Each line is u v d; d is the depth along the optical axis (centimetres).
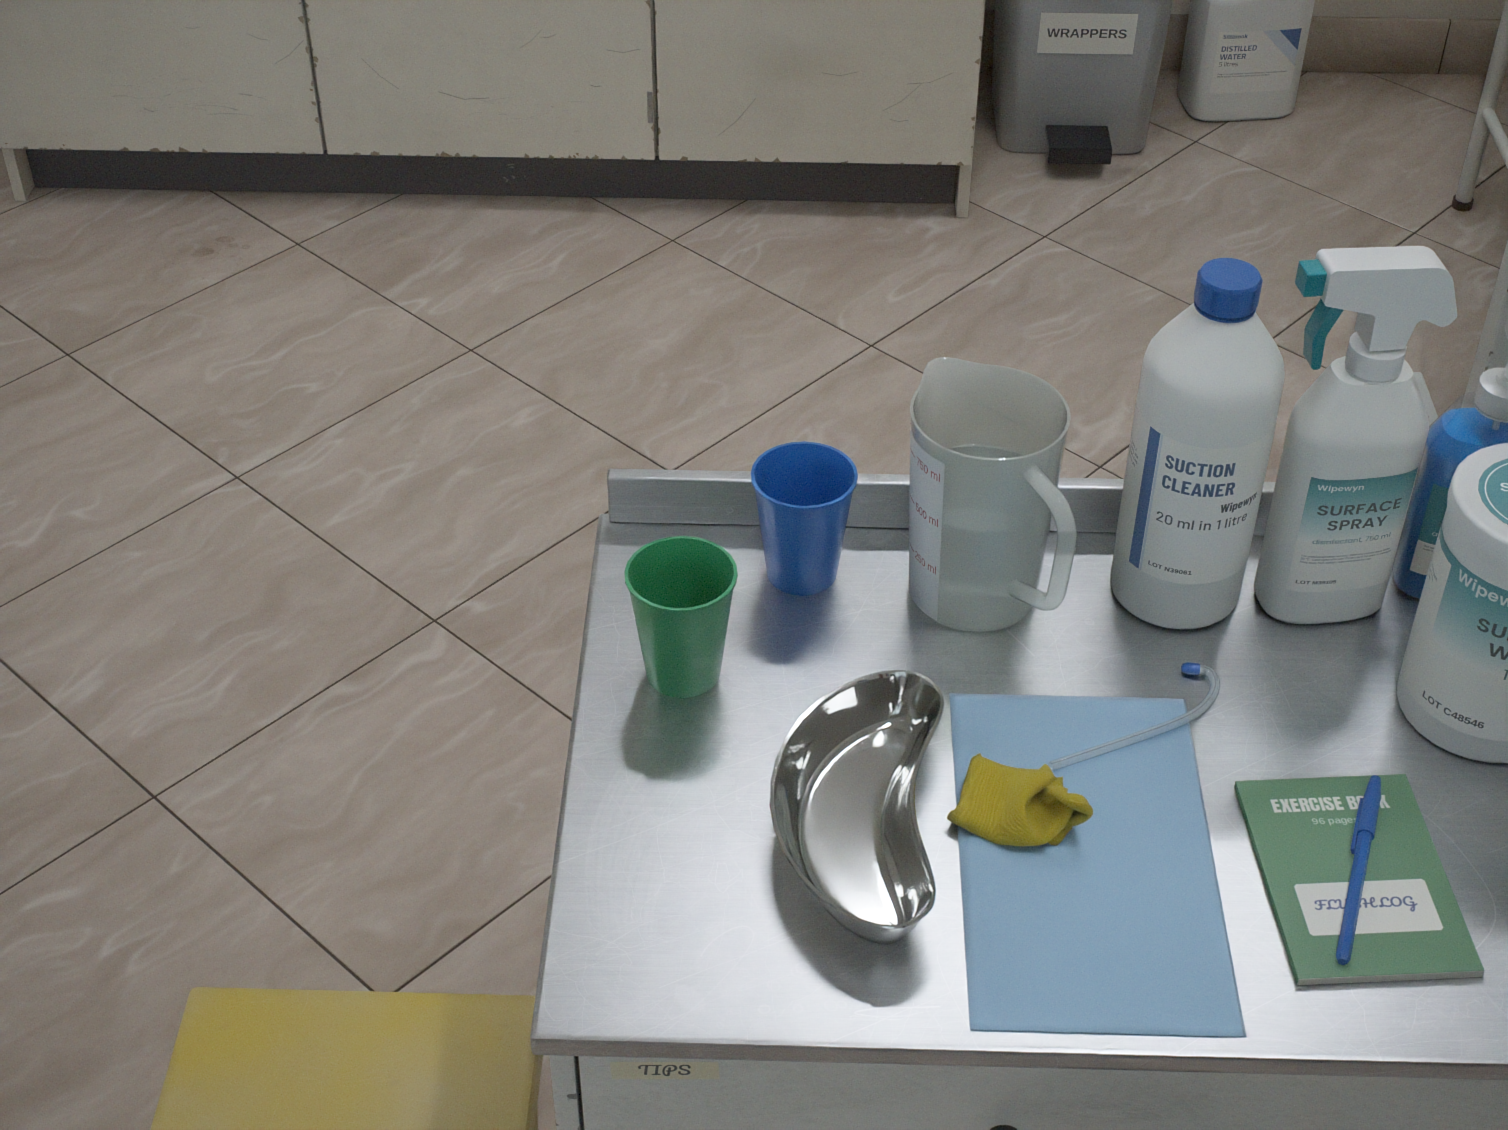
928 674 134.9
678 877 122.0
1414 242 323.0
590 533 269.9
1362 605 137.8
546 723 243.9
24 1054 208.7
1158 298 311.1
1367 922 118.8
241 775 237.5
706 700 133.0
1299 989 116.0
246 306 309.0
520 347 301.2
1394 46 360.8
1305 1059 112.6
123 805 234.0
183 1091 158.3
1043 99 336.0
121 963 217.3
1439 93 358.9
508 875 226.4
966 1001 115.3
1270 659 136.0
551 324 305.6
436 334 303.6
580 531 270.2
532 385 294.2
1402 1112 116.7
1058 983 116.1
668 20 305.6
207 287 312.9
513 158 328.1
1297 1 337.8
